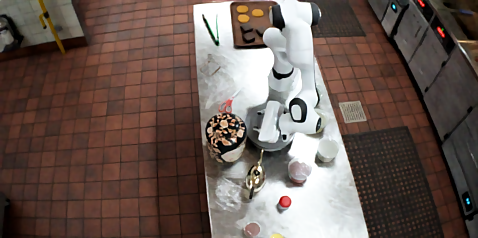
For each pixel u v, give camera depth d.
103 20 3.600
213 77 2.015
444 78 2.573
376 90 3.152
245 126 1.602
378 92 3.138
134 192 2.509
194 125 2.870
